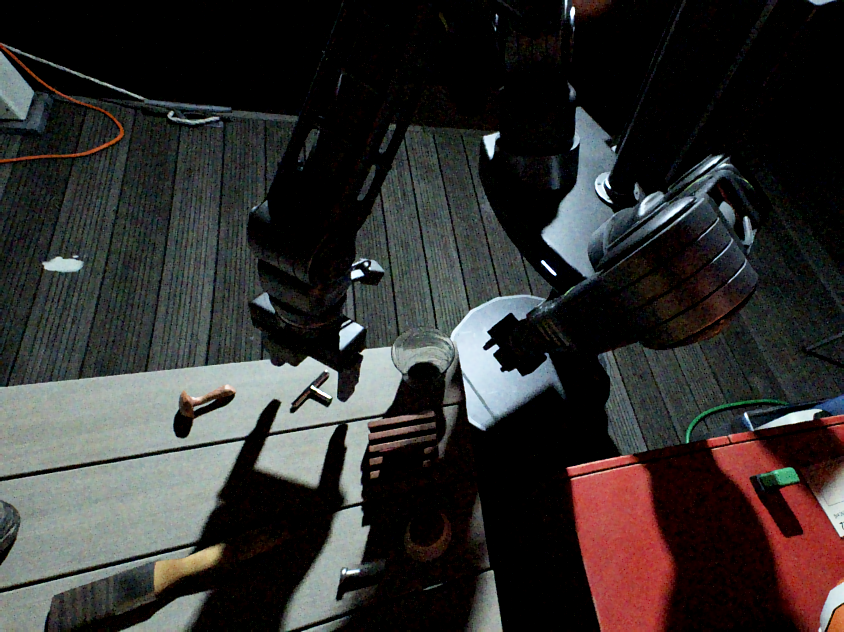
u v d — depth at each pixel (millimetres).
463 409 669
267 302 475
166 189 1726
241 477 567
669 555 642
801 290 2249
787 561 678
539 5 538
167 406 589
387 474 559
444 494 604
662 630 594
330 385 644
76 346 1397
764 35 594
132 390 590
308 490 574
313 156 365
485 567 573
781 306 2164
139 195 1690
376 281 518
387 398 652
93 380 588
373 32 346
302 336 466
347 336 488
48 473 543
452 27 383
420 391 668
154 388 596
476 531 590
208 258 1624
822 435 806
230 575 519
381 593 538
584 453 1567
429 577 555
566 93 695
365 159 360
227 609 505
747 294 280
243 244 1683
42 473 539
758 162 2733
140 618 489
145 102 1814
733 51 629
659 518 664
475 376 1348
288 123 2029
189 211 1701
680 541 655
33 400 565
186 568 499
